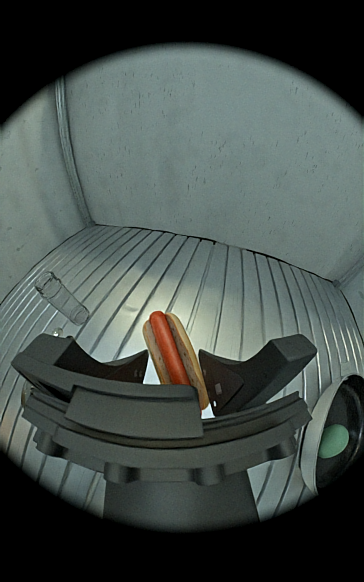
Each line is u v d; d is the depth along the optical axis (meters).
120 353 0.209
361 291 0.243
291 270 0.399
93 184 0.390
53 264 0.347
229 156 0.244
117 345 0.207
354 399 0.094
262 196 0.298
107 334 0.218
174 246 0.424
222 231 0.430
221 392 0.069
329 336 0.221
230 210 0.364
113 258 0.369
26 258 0.301
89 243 0.434
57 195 0.331
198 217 0.420
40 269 0.329
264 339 0.231
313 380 0.160
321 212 0.240
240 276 0.344
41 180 0.233
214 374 0.084
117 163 0.316
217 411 0.071
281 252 0.407
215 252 0.414
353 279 0.285
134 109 0.160
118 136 0.237
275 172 0.232
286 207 0.293
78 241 0.450
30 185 0.199
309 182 0.205
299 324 0.248
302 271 0.394
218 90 0.099
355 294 0.271
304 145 0.139
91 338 0.208
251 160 0.230
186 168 0.298
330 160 0.125
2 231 0.169
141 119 0.189
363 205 0.137
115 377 0.054
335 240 0.271
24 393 0.077
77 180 0.364
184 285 0.310
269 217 0.337
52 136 0.151
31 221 0.273
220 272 0.349
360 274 0.250
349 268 0.297
